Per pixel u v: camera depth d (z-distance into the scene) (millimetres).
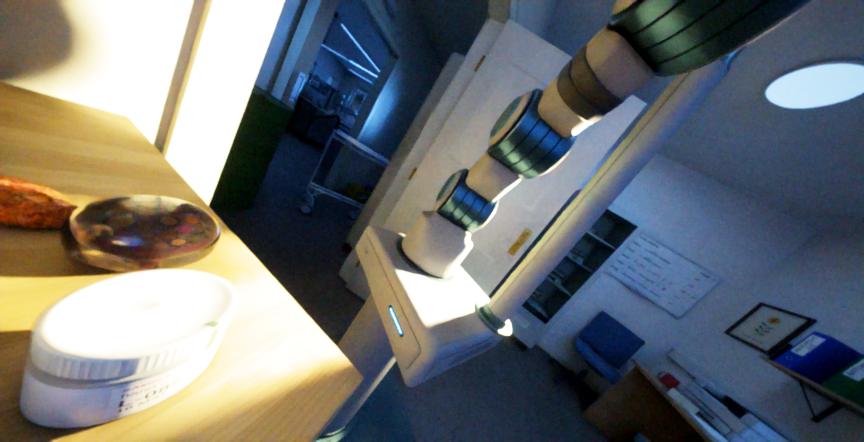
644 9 149
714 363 1776
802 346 1269
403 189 1314
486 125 1127
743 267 1909
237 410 130
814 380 1228
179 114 360
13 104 223
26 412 90
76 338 87
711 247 1974
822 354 1214
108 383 92
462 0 1872
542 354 2358
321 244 1701
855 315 1344
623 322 2218
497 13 1057
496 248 1218
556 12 1477
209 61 352
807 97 1037
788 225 1810
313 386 164
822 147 1244
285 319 196
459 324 319
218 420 122
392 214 1294
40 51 253
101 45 280
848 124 1092
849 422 1145
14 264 128
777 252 1837
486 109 1115
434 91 1514
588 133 1053
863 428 1105
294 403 148
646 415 1616
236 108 418
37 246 141
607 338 2140
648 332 2152
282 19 1508
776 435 1132
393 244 435
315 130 4532
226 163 1249
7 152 179
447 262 406
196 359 118
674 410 1560
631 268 2170
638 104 1000
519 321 2128
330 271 1487
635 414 1639
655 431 1602
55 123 233
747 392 1520
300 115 4435
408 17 2289
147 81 325
